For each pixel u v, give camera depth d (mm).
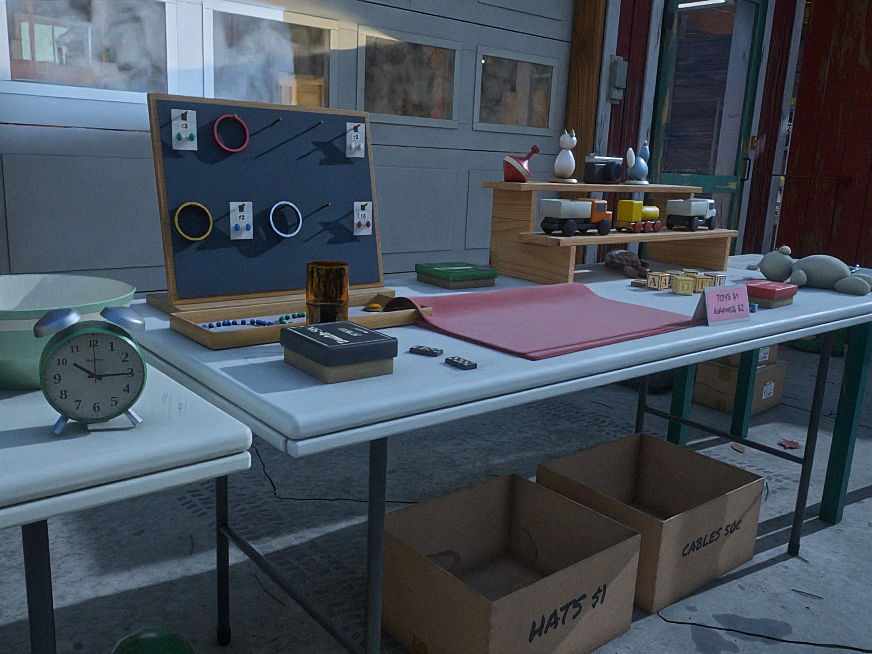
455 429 2963
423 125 3215
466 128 3378
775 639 1733
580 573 1563
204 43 2562
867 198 4470
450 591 1490
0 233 2291
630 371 1257
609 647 1672
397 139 3151
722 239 2267
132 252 2547
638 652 1660
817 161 4692
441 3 3157
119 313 778
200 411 868
